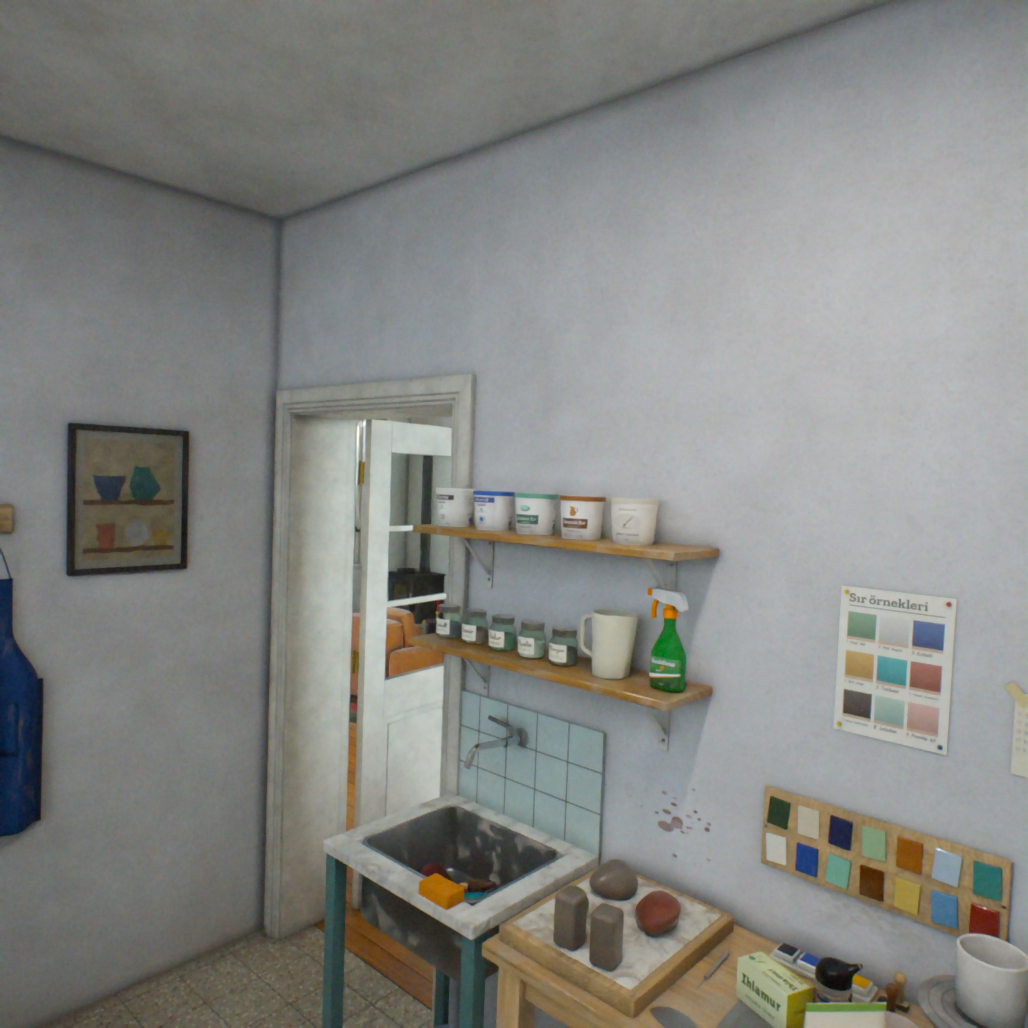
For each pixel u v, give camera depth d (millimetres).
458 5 1592
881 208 1544
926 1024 1449
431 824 2227
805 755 1657
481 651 2072
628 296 1946
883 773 1552
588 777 2028
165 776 2808
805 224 1646
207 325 2824
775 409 1694
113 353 2593
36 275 2413
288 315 2983
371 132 2204
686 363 1838
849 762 1596
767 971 1465
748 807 1745
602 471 2004
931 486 1489
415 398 2465
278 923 3062
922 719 1501
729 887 1777
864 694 1572
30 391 2420
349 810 4254
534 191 2149
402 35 1709
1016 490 1396
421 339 2469
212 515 2880
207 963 2901
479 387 2299
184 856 2878
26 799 2426
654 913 1629
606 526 1997
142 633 2717
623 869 1792
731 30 1644
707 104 1796
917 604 1505
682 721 1855
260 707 3073
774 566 1699
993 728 1424
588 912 1713
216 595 2910
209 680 2910
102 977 2686
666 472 1878
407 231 2510
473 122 2118
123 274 2601
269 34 1725
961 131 1449
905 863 1509
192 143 2324
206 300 2816
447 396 2366
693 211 1822
